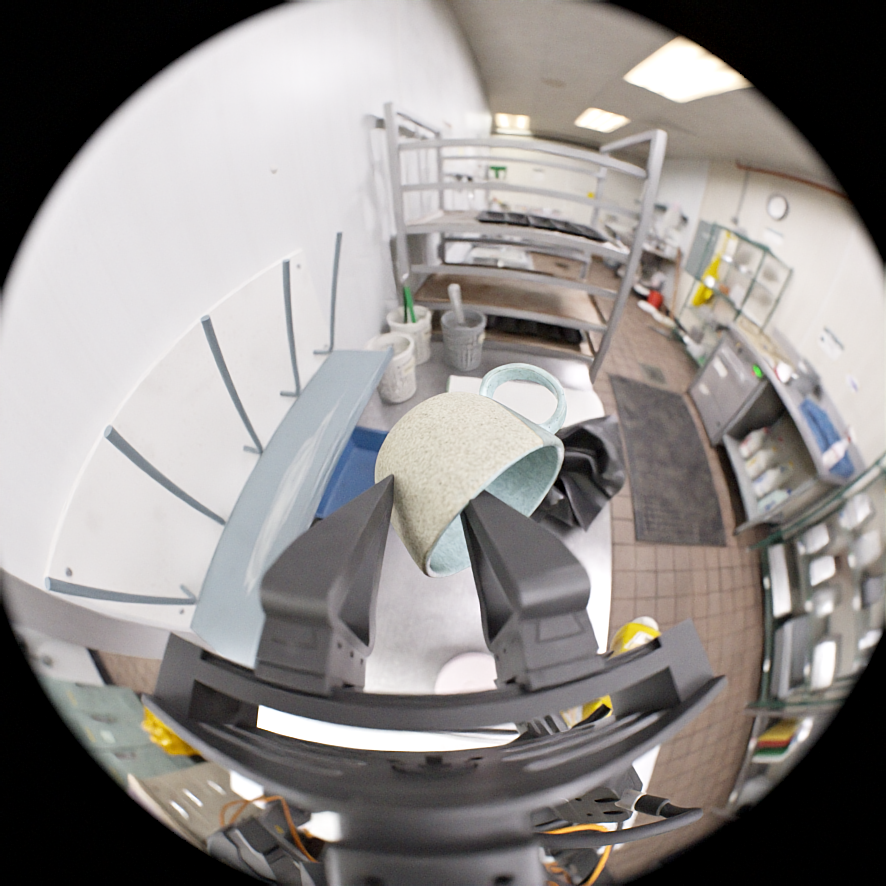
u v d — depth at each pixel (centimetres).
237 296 24.1
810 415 62.3
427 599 39.8
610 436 43.5
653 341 248.8
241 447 31.0
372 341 58.8
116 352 11.1
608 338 69.9
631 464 153.5
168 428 18.8
